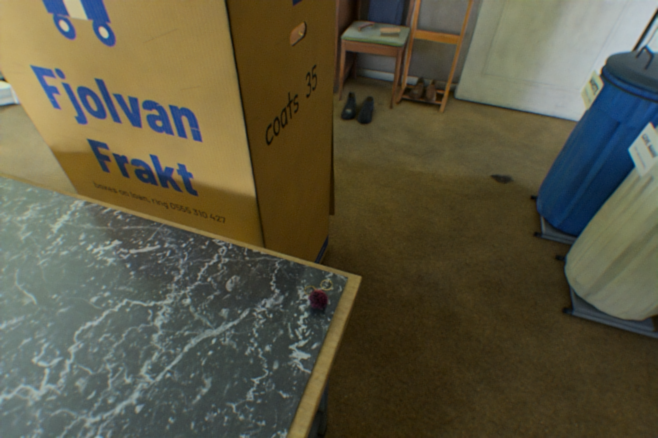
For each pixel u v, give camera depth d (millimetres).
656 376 1270
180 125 708
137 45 612
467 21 2339
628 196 1166
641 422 1160
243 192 781
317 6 823
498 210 1875
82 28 625
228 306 541
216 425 426
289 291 564
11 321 512
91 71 687
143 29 587
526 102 2626
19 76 763
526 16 2289
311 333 514
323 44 924
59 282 562
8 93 2439
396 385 1218
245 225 860
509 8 2293
